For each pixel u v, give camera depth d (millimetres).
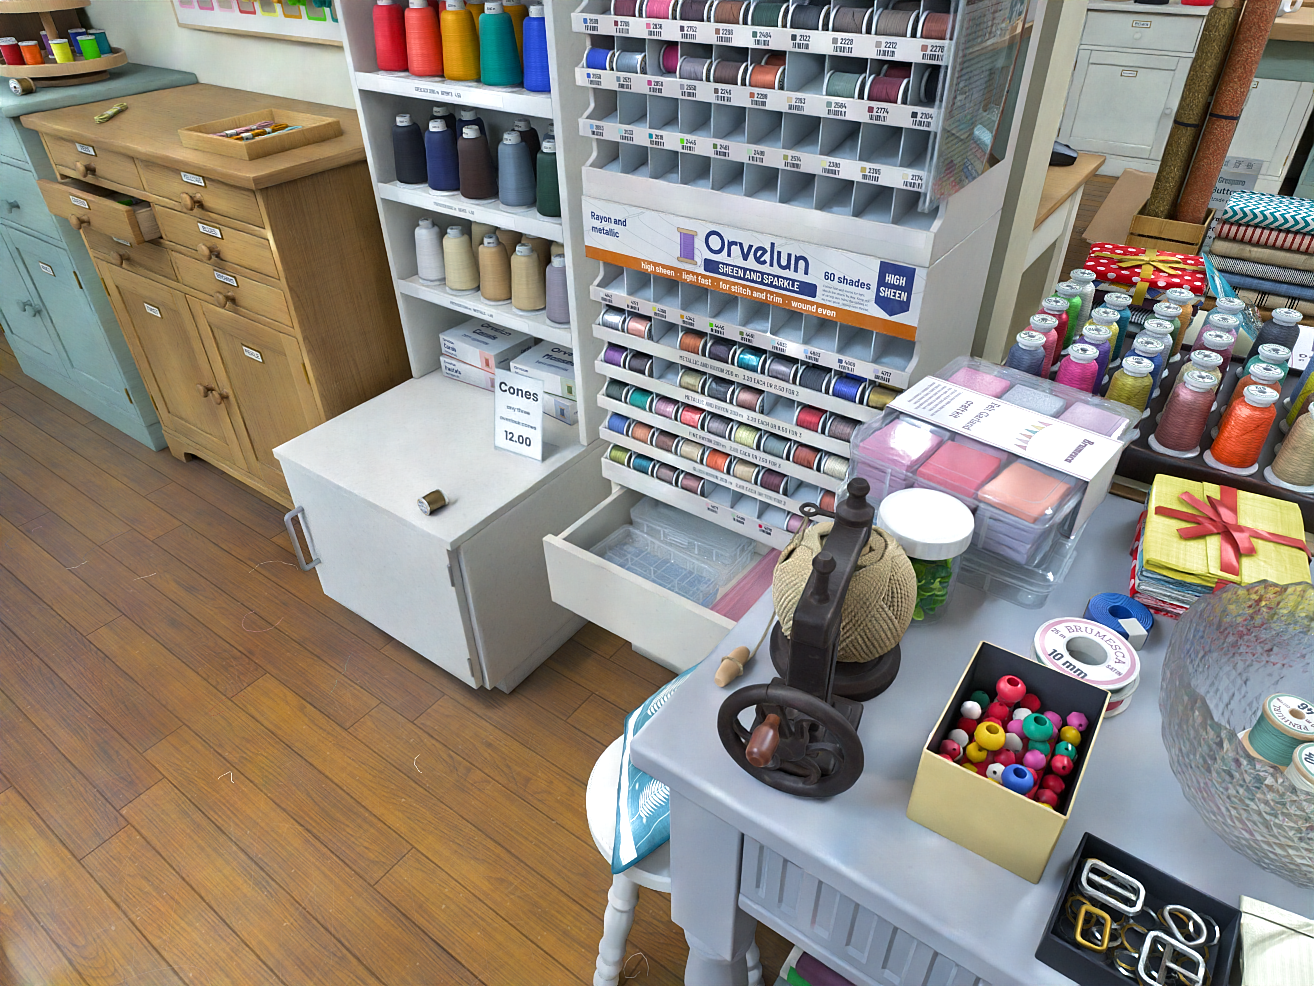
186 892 1289
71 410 2502
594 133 1057
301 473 1513
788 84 900
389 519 1395
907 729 578
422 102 1531
